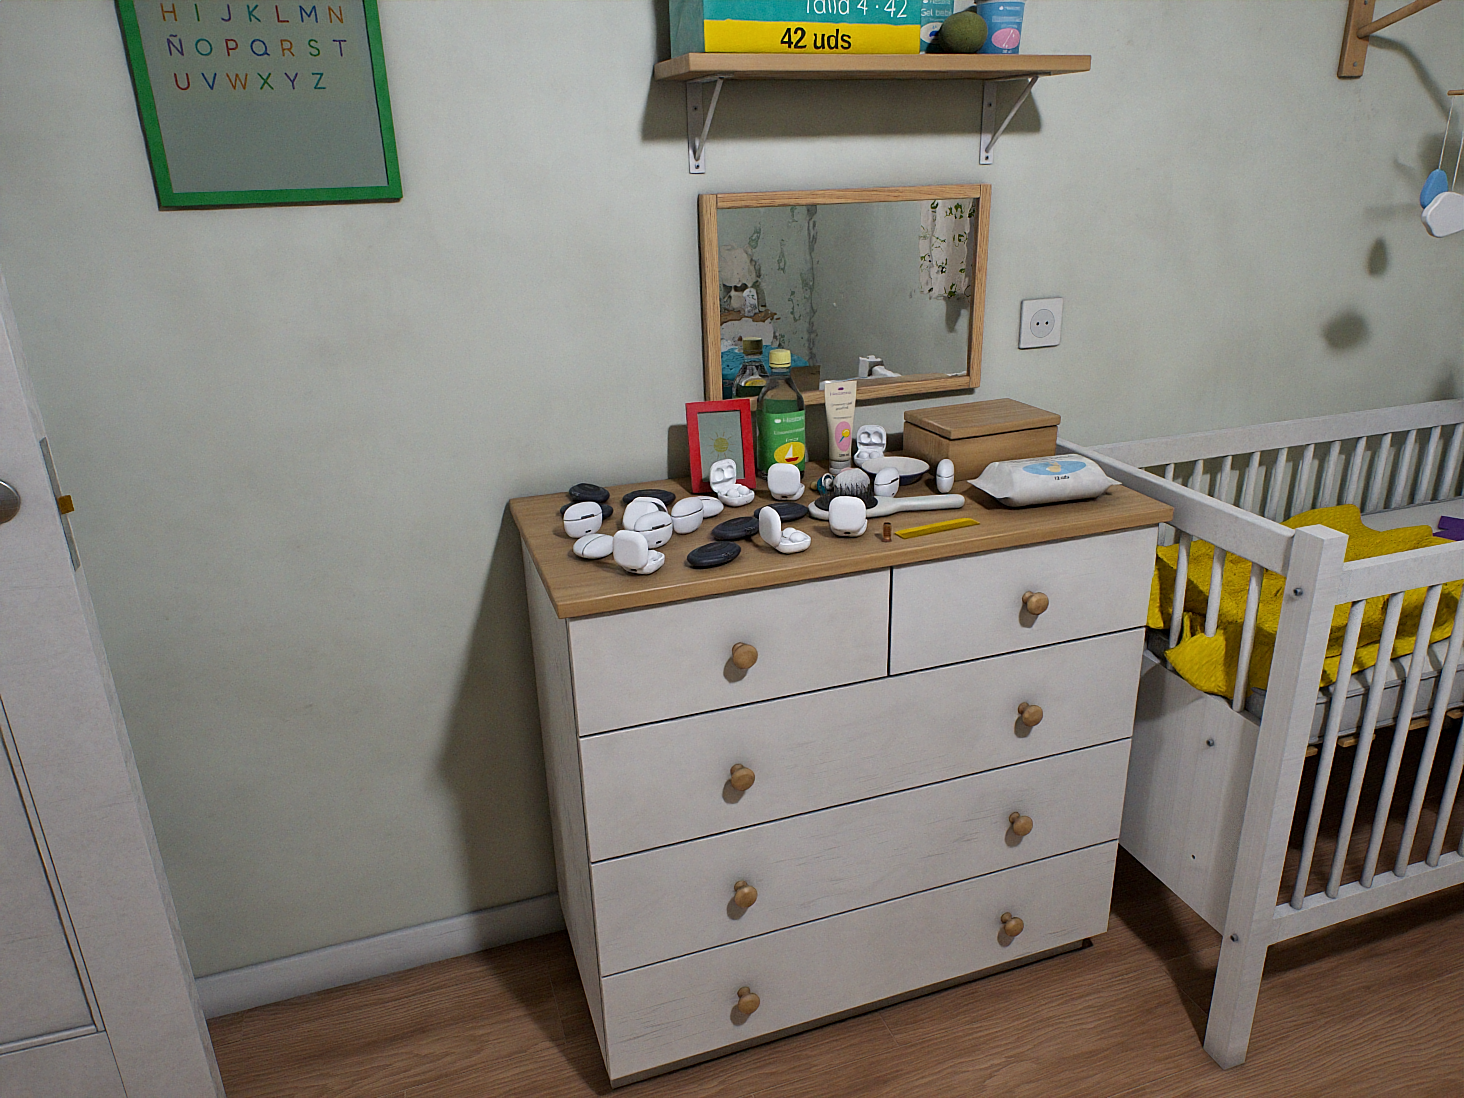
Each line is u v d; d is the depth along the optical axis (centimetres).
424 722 171.5
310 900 175.3
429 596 164.7
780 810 146.7
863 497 151.5
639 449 168.2
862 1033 169.0
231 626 156.0
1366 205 200.9
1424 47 193.2
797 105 158.3
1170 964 181.6
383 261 146.3
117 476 144.1
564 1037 169.8
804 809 148.1
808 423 176.7
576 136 149.3
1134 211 184.2
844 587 137.9
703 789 141.1
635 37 147.6
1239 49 180.4
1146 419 200.4
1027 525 145.2
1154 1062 162.3
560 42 144.6
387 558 160.4
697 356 166.2
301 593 157.8
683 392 167.5
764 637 136.3
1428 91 196.8
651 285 160.0
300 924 176.2
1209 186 187.6
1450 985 175.6
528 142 147.5
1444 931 187.5
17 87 126.3
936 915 164.1
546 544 142.7
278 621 158.1
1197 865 163.1
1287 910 155.7
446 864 181.7
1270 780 143.3
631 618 128.9
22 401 115.2
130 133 131.6
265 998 177.4
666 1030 153.3
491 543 165.2
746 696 138.4
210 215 137.5
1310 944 185.3
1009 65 148.6
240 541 152.4
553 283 155.0
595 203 153.2
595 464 166.6
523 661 173.8
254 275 141.5
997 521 147.0
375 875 177.8
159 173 133.0
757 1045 167.3
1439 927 188.5
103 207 133.3
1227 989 157.3
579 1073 163.0
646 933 146.1
